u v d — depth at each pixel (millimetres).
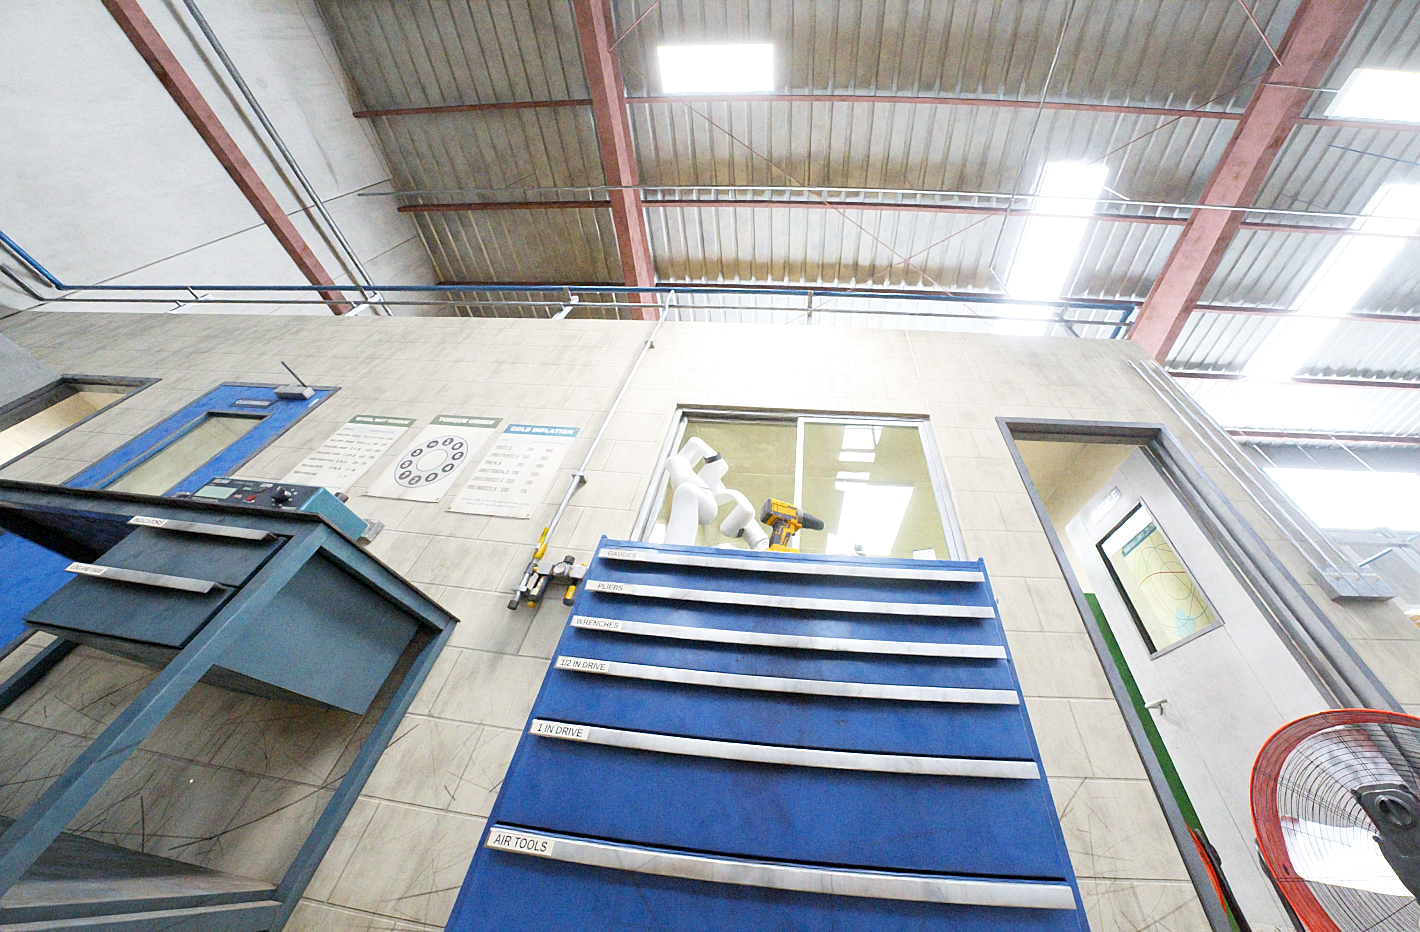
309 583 986
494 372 2541
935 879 586
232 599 821
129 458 1979
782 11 5294
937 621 905
